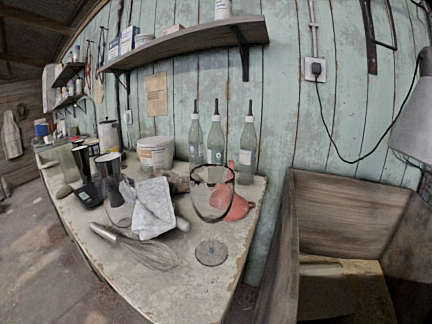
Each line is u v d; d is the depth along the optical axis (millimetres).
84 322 461
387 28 220
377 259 407
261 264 778
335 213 494
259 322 250
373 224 410
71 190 466
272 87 534
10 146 1360
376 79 325
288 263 205
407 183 319
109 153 418
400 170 336
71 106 1465
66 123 1438
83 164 495
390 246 346
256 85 558
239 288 866
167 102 763
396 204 338
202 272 248
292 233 252
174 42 506
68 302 525
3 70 1223
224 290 213
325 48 396
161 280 225
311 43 415
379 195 382
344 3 285
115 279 207
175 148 822
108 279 205
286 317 119
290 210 323
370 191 402
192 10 562
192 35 455
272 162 613
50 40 1324
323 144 500
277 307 168
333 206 494
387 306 183
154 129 851
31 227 960
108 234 278
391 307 172
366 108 382
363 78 355
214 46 566
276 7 421
